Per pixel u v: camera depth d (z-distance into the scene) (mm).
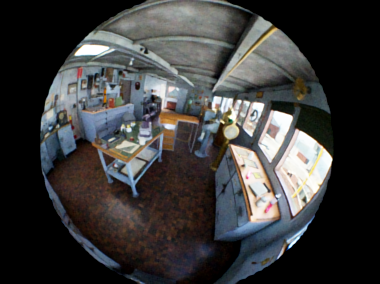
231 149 1657
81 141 2145
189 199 1628
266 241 488
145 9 202
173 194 1659
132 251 655
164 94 7651
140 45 1015
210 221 1298
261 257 281
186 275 474
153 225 1098
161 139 2083
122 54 1325
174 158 2596
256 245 574
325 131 226
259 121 1891
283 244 191
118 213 1075
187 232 1101
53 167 840
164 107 8263
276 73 866
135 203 1323
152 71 3085
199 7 227
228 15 255
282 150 980
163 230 1067
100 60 1330
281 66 615
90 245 292
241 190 926
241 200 863
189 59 1650
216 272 500
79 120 1883
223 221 1016
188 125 4958
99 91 2324
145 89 4998
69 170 1199
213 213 1435
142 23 444
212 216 1383
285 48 267
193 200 1623
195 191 1808
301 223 210
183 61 1844
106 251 453
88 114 1762
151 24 496
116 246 619
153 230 1031
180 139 3618
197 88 7091
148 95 5525
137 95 3960
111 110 2295
